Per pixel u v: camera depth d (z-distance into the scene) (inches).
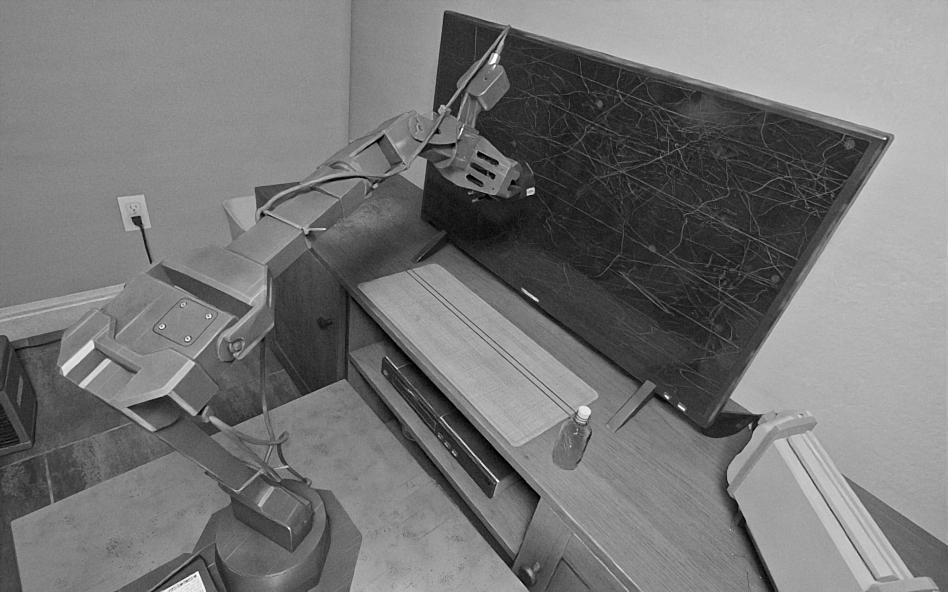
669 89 24.91
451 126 22.20
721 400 26.99
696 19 32.14
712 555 23.76
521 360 33.43
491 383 31.13
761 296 23.99
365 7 60.57
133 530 25.13
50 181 52.90
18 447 46.10
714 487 27.17
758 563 23.78
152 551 24.44
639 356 30.39
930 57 24.38
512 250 36.81
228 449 29.81
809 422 21.04
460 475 34.76
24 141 49.88
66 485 44.84
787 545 20.05
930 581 15.54
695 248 25.94
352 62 66.08
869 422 30.30
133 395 11.71
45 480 44.92
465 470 34.77
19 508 42.57
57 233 55.74
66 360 12.31
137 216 59.51
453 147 22.93
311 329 47.94
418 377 39.42
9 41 45.59
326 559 25.04
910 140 25.69
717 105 23.37
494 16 45.17
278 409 32.87
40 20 46.14
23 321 57.64
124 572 23.49
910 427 28.77
